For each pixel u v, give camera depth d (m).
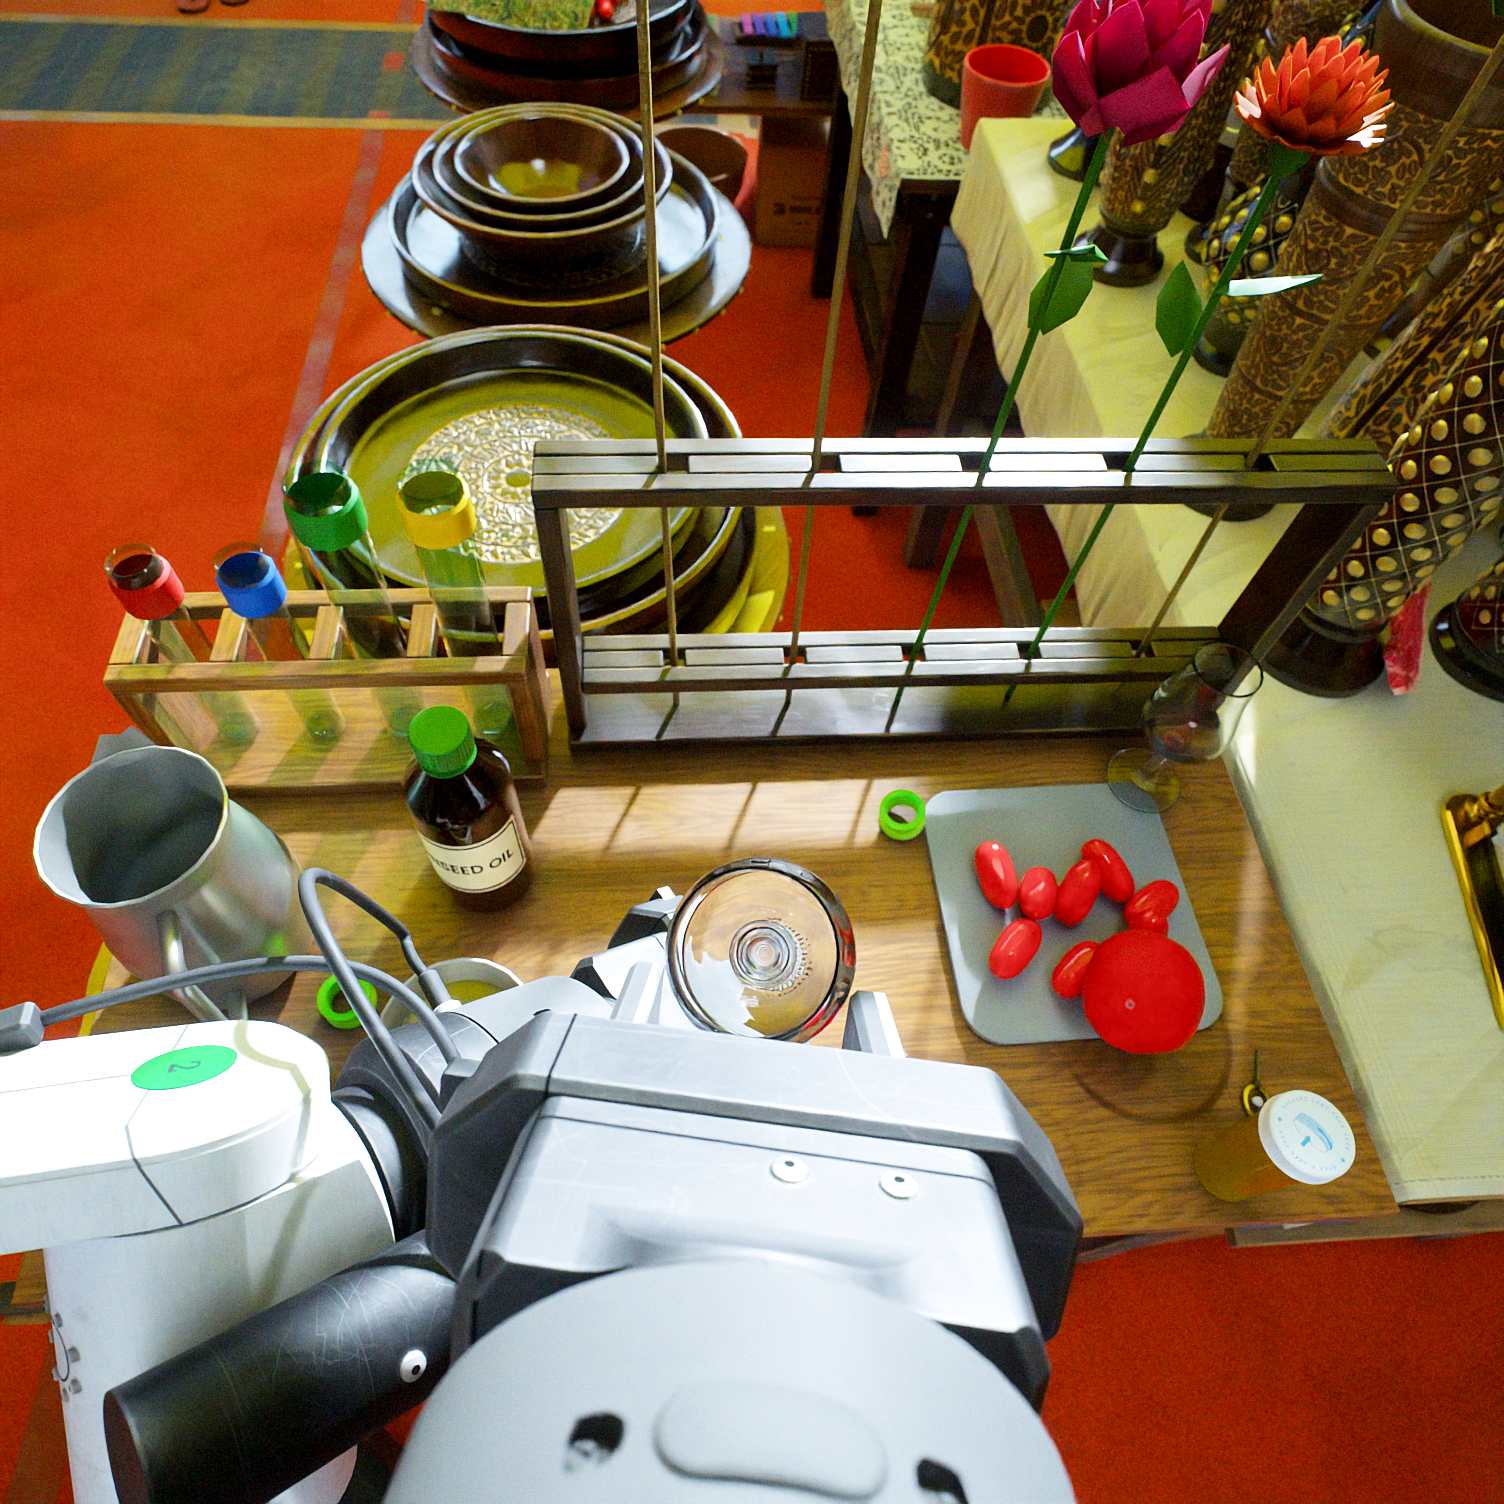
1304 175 0.801
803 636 0.613
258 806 0.598
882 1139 0.173
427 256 1.169
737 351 2.050
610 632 0.783
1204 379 0.934
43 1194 0.209
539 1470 0.095
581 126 1.186
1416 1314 1.146
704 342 2.061
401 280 1.160
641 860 0.591
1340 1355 1.119
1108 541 0.875
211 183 2.295
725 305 1.168
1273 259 0.832
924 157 1.296
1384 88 0.586
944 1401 0.106
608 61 1.374
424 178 1.130
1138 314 0.986
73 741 1.468
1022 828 0.611
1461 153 0.582
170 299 2.052
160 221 2.202
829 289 2.148
